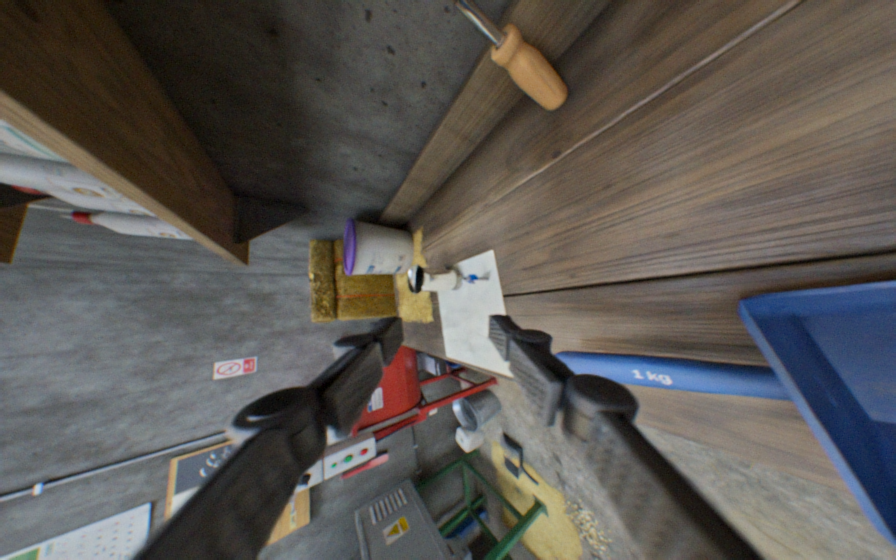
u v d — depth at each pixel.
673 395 0.168
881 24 0.105
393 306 0.819
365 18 0.208
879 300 0.082
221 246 0.398
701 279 0.155
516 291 0.301
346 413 0.058
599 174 0.210
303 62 0.240
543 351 0.078
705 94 0.152
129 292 0.988
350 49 0.232
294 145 0.355
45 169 0.256
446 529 1.423
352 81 0.264
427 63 0.251
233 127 0.314
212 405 1.048
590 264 0.218
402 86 0.274
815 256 0.120
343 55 0.237
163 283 1.054
